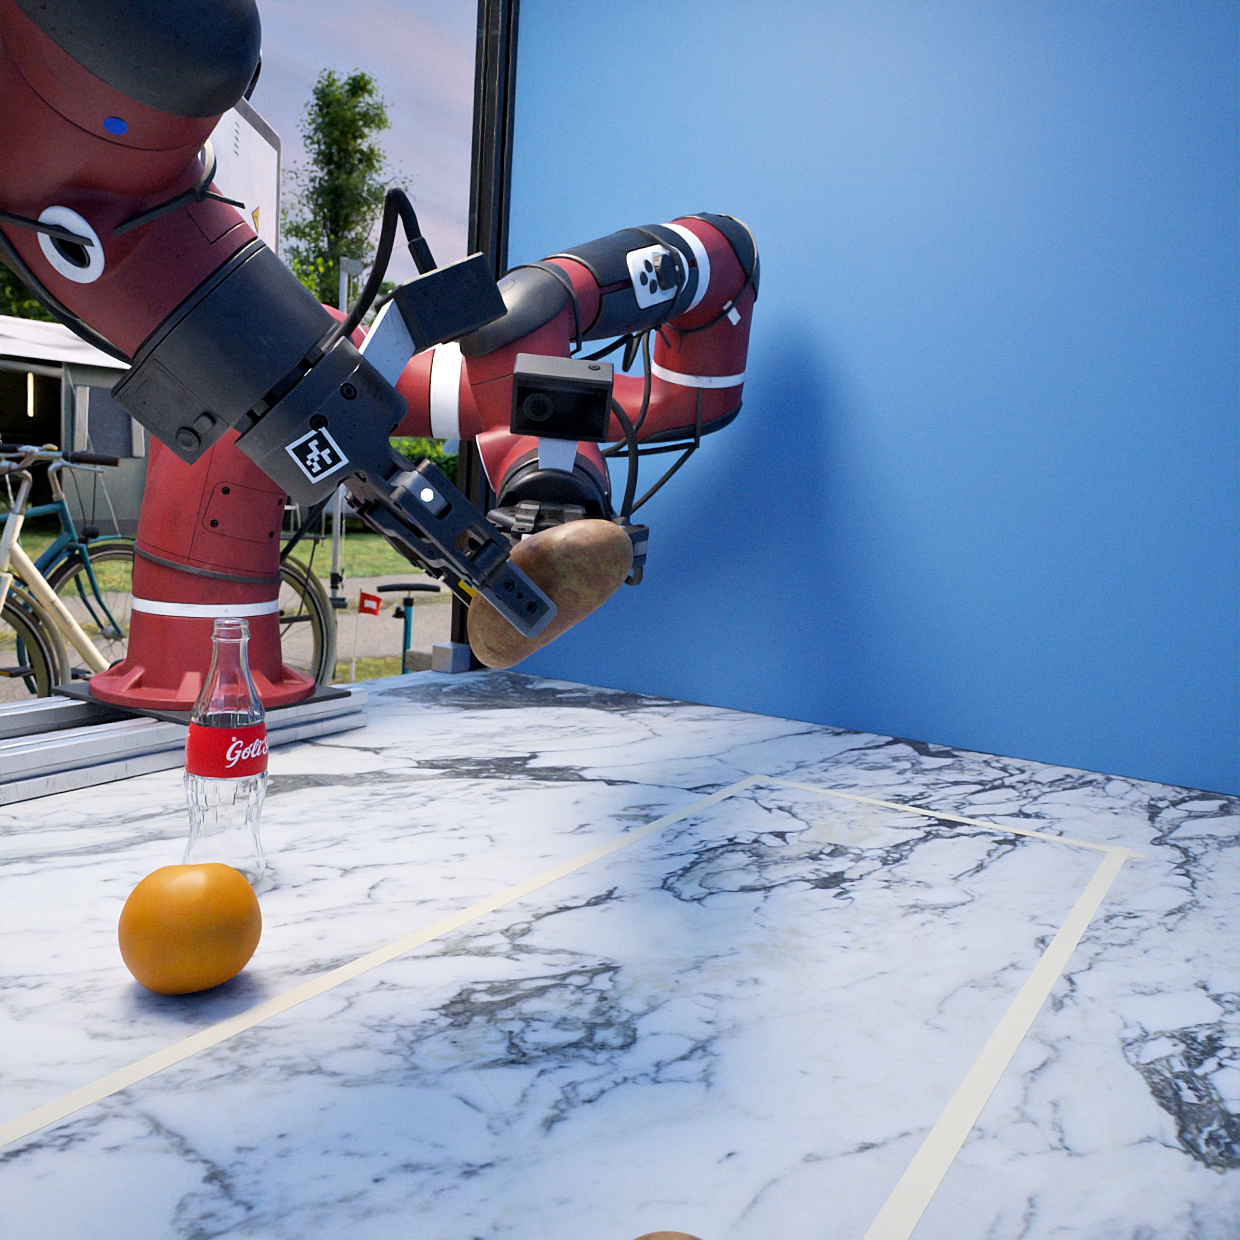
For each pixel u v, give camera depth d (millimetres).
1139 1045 620
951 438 1289
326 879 790
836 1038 607
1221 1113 555
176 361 527
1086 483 1220
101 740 970
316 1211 443
